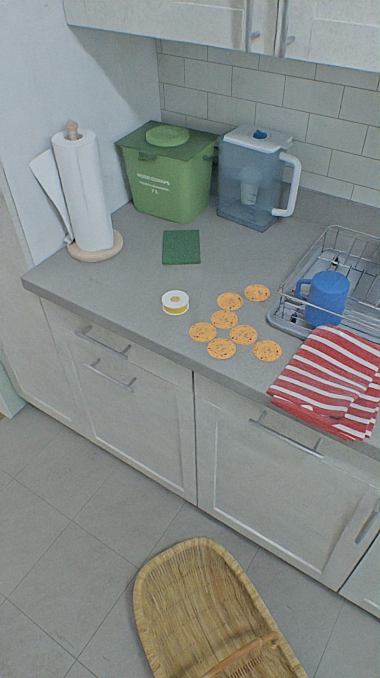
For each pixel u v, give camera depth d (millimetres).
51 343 1403
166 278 1157
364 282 1127
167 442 1402
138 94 1282
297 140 1214
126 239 1279
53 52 1005
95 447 1869
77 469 1802
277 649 1271
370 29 706
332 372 913
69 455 1845
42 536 1623
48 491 1740
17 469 1806
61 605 1470
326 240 1260
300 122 1180
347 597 1362
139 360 1168
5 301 1420
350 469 961
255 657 1357
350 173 1191
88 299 1106
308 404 865
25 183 1078
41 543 1607
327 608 1451
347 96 1081
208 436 1216
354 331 1012
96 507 1694
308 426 890
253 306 1079
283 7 714
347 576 1321
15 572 1541
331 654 1366
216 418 1135
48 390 1699
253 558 1561
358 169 1173
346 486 1008
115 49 1150
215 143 1357
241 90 1213
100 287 1137
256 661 1336
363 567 1193
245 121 1262
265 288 1116
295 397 878
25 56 954
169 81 1313
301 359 939
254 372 941
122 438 1587
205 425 1188
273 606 1458
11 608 1465
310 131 1180
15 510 1691
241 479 1283
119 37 1145
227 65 1192
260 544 1476
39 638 1406
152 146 1216
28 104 1004
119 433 1573
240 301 1084
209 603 1443
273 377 931
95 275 1170
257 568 1539
